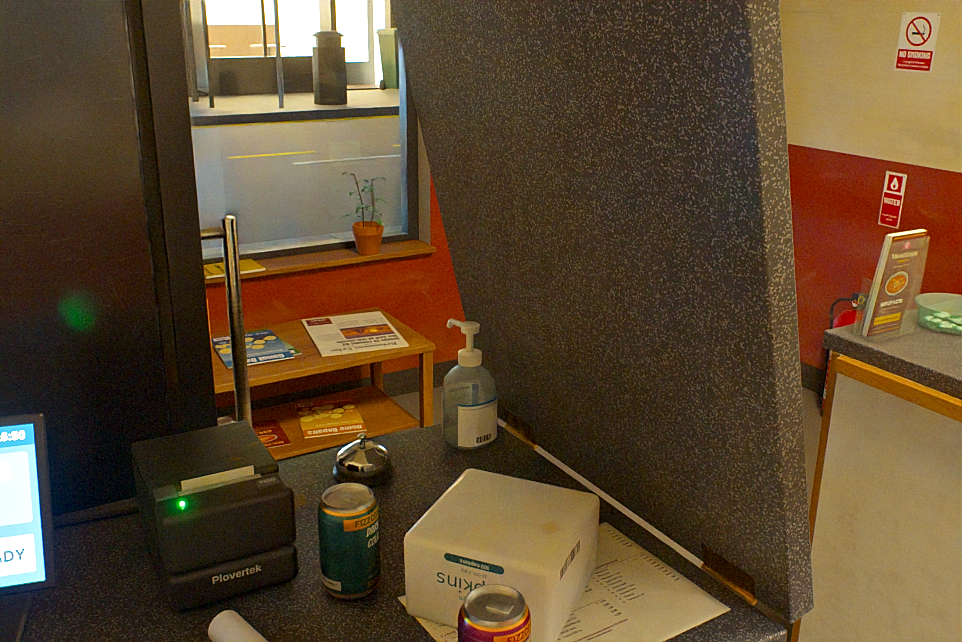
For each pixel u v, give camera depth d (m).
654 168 0.873
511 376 1.344
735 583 1.037
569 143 0.979
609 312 1.043
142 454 1.065
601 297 1.045
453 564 0.936
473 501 1.015
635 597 1.025
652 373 1.016
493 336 1.343
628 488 1.170
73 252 1.166
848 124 3.551
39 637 0.950
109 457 1.265
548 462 1.323
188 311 1.264
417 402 3.756
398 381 3.798
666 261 0.914
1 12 1.053
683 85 0.795
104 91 1.131
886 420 1.778
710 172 0.808
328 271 3.496
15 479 0.900
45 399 1.199
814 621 2.020
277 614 0.990
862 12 3.424
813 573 2.000
